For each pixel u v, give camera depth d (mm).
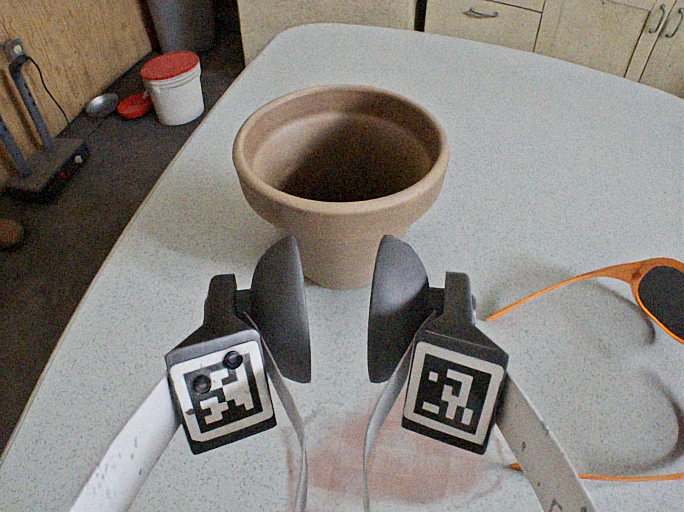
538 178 357
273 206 198
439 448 218
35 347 1046
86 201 1417
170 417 79
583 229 320
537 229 318
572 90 472
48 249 1274
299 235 207
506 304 275
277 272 103
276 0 1505
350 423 227
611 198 345
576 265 297
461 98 438
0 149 1391
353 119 268
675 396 228
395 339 100
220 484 204
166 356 77
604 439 215
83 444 211
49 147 1479
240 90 443
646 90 504
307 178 285
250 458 214
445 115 414
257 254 300
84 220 1356
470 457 213
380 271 101
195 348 79
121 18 1877
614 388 235
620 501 191
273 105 242
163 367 245
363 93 255
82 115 1807
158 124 1710
